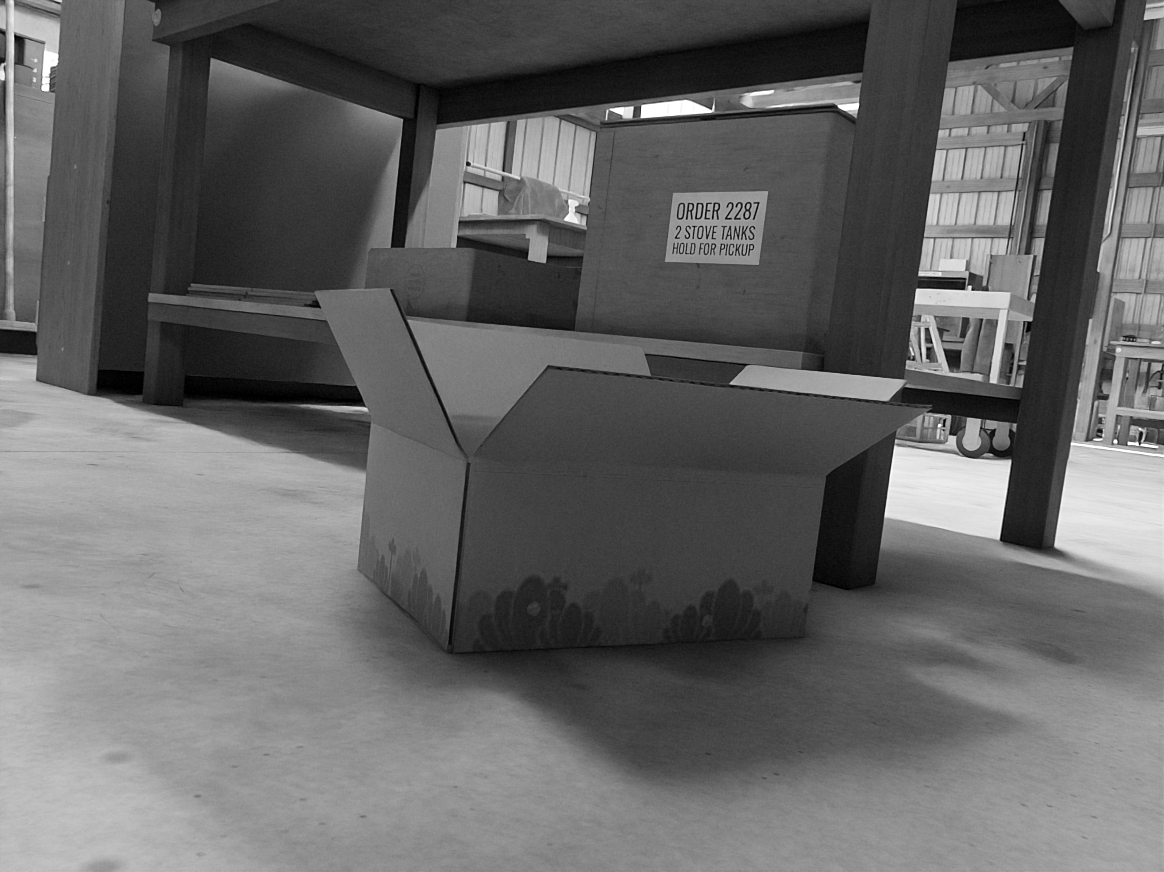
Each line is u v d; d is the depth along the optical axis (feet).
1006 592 3.588
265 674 1.891
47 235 7.684
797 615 2.602
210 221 7.579
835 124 3.757
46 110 10.845
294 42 7.360
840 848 1.448
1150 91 33.391
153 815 1.317
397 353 2.179
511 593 2.193
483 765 1.593
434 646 2.184
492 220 15.994
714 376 3.551
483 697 1.902
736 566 2.485
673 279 4.184
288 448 5.367
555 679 2.056
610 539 2.298
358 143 8.445
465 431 2.910
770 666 2.325
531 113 7.593
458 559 2.130
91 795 1.351
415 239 8.374
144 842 1.248
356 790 1.456
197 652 1.970
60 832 1.249
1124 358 24.578
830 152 3.762
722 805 1.547
